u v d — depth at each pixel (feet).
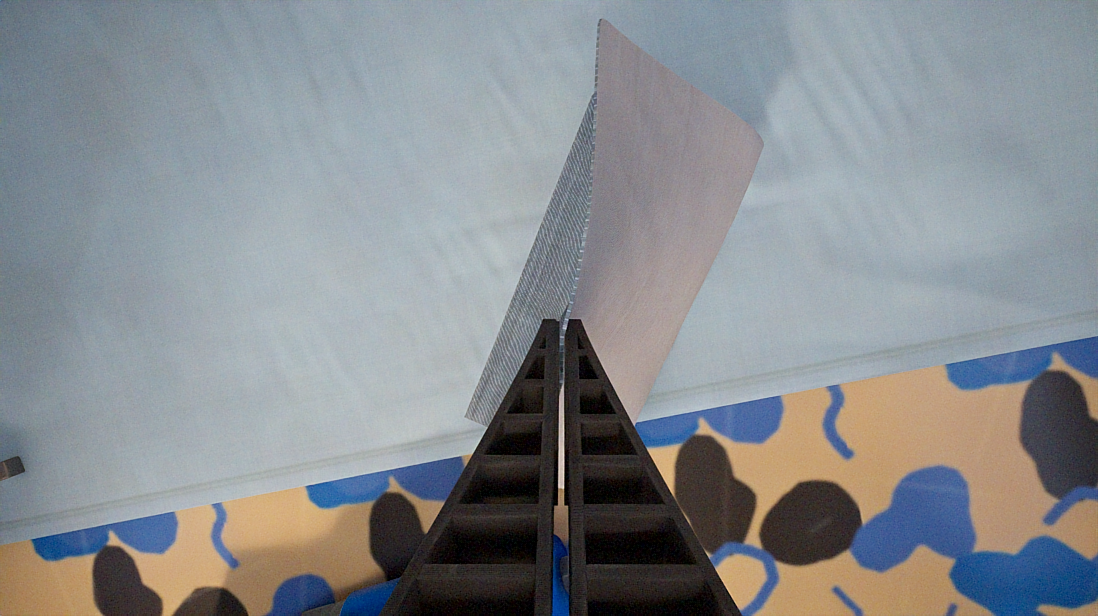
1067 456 1.054
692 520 1.126
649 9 1.044
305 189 1.131
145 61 1.136
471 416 1.139
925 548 1.091
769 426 1.096
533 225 1.098
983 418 1.061
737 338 1.084
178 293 1.174
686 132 0.810
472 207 1.105
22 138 1.173
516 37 1.069
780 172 1.050
